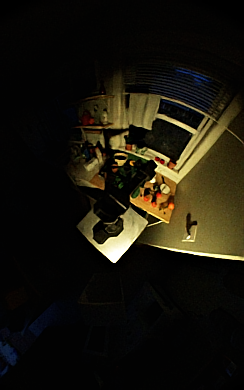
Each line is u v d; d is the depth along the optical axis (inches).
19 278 14.32
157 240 31.58
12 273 12.67
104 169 38.50
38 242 38.33
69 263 49.16
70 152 46.97
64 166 40.98
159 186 35.35
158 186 33.12
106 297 24.60
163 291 31.46
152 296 25.47
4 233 36.70
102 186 34.74
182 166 28.27
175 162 30.01
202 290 14.41
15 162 36.36
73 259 50.97
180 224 21.58
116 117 22.46
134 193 29.61
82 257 52.31
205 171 15.66
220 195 9.12
